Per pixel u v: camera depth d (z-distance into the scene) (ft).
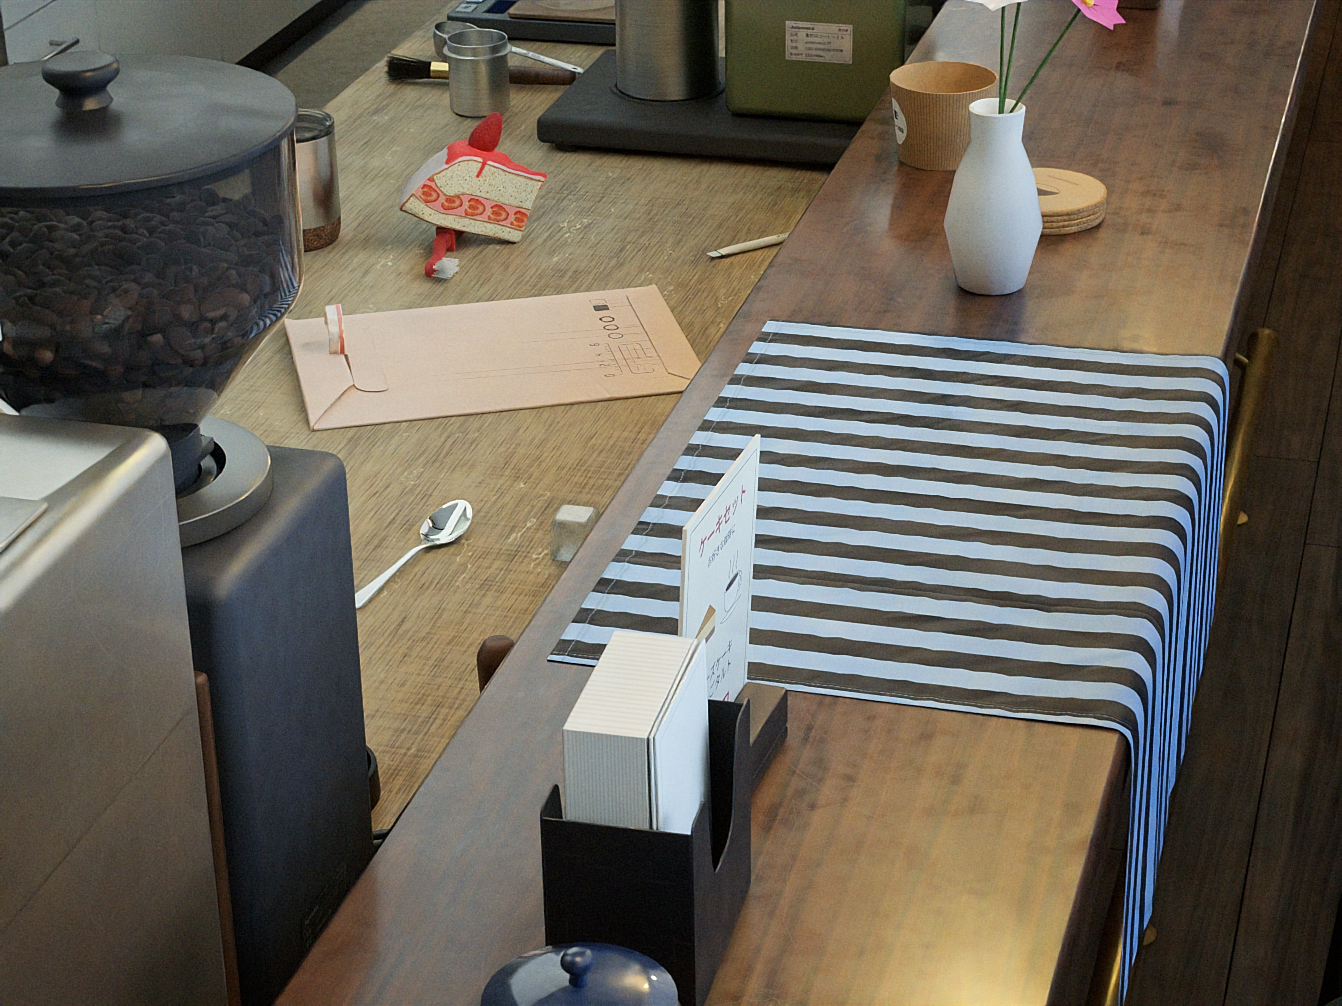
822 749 4.406
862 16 8.195
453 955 3.931
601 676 3.784
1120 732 4.444
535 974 3.491
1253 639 11.722
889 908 4.017
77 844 3.485
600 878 3.708
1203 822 10.488
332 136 7.742
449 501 6.408
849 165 6.815
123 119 3.852
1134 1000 9.517
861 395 5.600
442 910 4.030
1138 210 6.509
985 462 5.316
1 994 3.331
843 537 5.048
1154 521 5.073
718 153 8.372
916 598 4.837
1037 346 5.805
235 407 6.890
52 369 3.810
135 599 3.564
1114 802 4.356
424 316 7.335
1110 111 7.145
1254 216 6.463
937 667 4.625
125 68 4.070
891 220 6.477
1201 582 5.542
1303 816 10.514
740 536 4.227
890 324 5.928
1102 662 4.619
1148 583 4.860
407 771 5.372
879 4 8.166
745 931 3.972
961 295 6.065
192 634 3.963
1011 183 5.941
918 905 4.022
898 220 6.476
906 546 5.013
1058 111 7.152
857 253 6.295
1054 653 4.658
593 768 3.681
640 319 7.306
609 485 6.469
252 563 4.013
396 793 5.303
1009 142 5.930
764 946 3.939
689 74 8.548
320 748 4.331
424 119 8.825
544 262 7.720
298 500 4.174
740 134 8.332
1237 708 11.224
